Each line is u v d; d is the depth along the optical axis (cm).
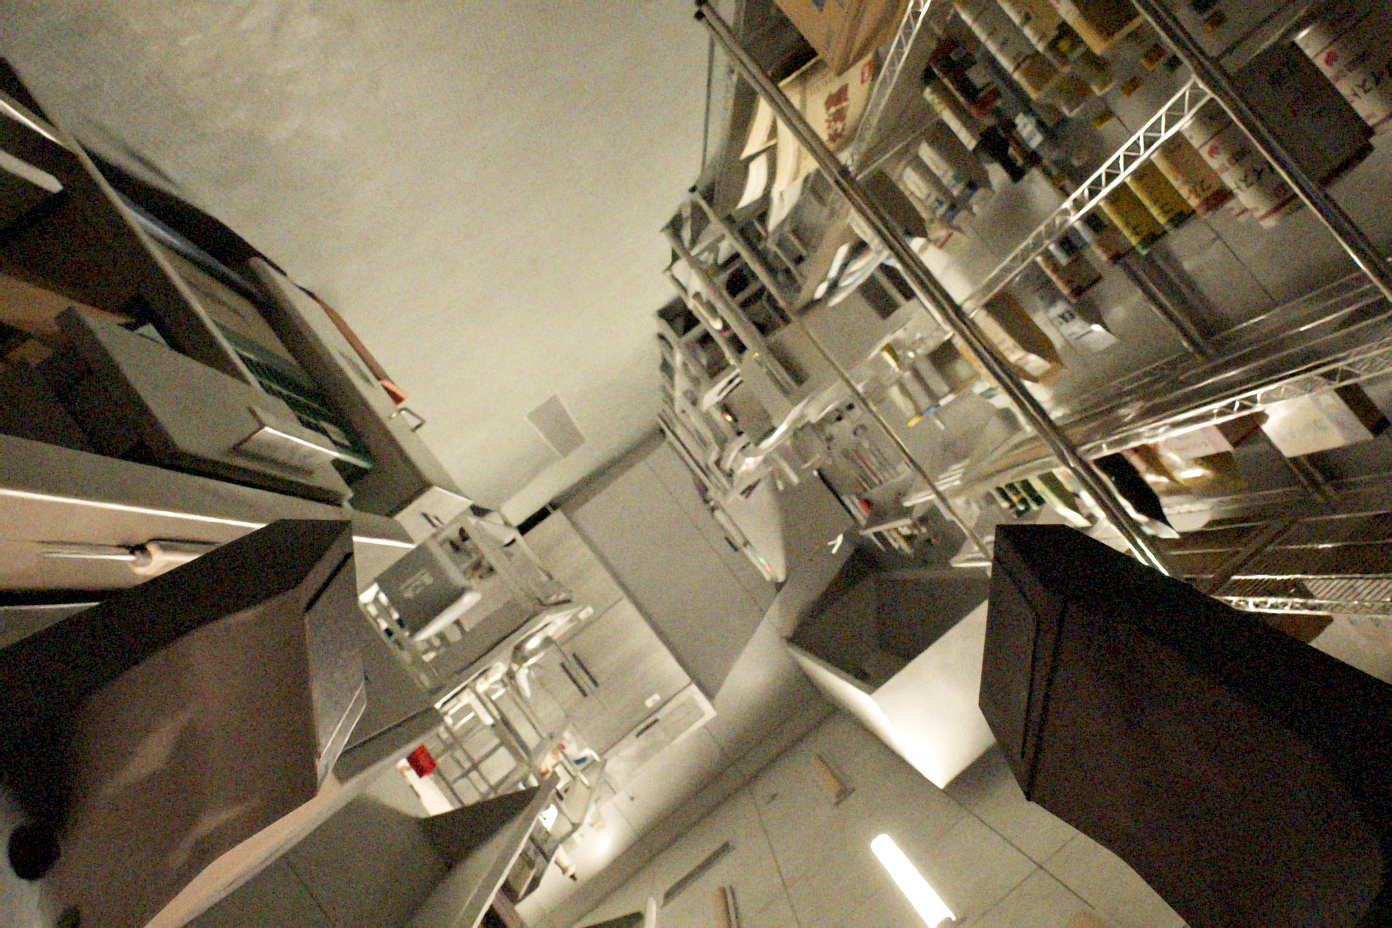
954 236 291.1
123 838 9.8
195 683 10.5
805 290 345.7
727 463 603.0
